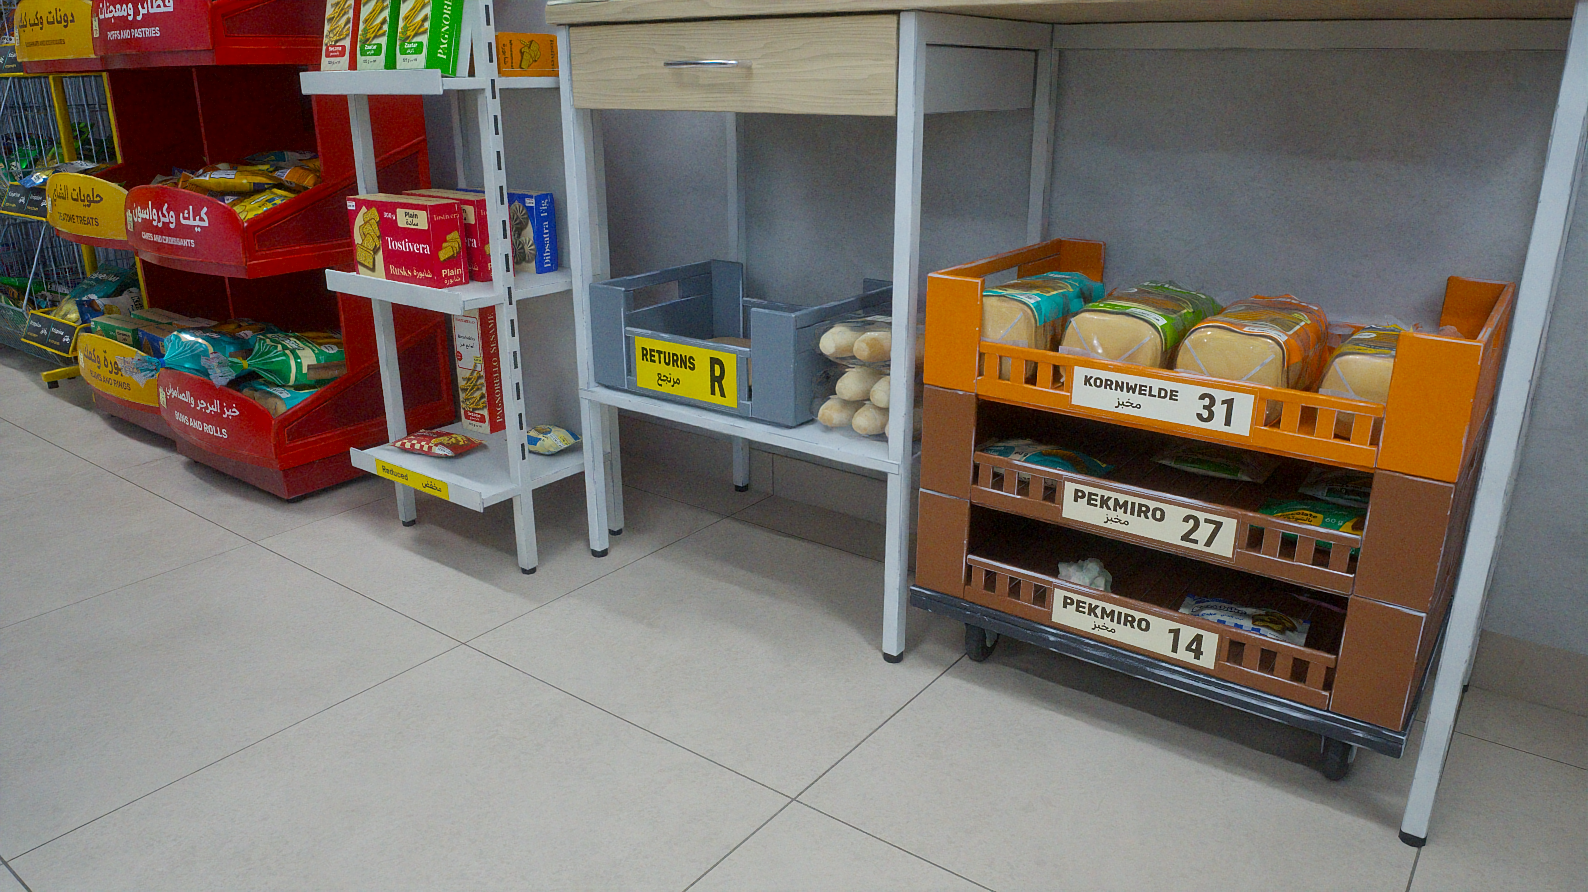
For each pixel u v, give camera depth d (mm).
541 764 1293
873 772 1280
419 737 1344
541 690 1450
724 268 1907
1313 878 1102
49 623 1615
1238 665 1219
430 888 1091
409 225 1649
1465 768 1276
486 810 1210
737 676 1485
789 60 1357
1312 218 1426
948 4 1196
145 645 1555
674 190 2083
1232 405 1143
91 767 1275
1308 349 1195
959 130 1697
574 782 1260
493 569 1805
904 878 1109
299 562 1827
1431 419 1033
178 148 2643
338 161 1995
